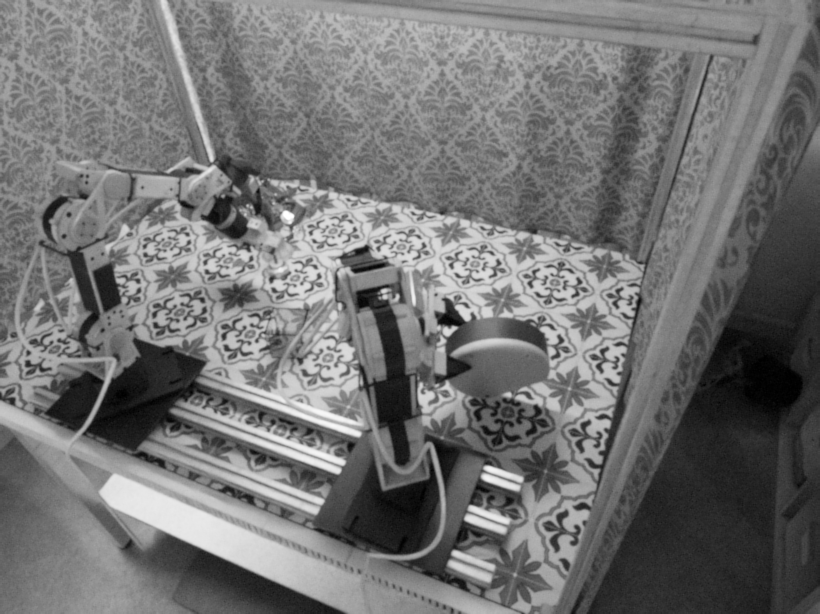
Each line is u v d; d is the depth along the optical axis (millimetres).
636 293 1383
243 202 1601
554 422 1145
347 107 1538
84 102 1429
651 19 307
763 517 1855
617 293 1385
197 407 1168
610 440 2078
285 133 1674
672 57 1157
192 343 1331
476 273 1455
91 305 1065
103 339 1076
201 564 1820
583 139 1346
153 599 1760
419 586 943
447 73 1365
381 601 1509
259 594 1750
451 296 1402
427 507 985
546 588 930
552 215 1520
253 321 1372
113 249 1584
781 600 1645
